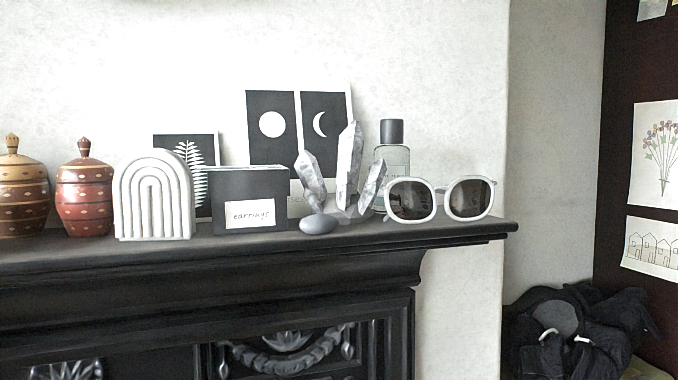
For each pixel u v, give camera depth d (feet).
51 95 1.669
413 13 2.059
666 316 3.236
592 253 3.908
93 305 1.656
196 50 1.802
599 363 2.776
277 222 1.591
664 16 3.158
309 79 1.947
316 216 1.543
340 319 1.967
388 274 1.999
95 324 1.718
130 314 1.683
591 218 3.868
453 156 2.191
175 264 1.406
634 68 3.377
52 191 1.700
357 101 2.021
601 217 3.693
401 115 2.090
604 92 3.618
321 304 1.924
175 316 1.788
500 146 2.265
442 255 2.226
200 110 1.828
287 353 1.961
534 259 3.731
